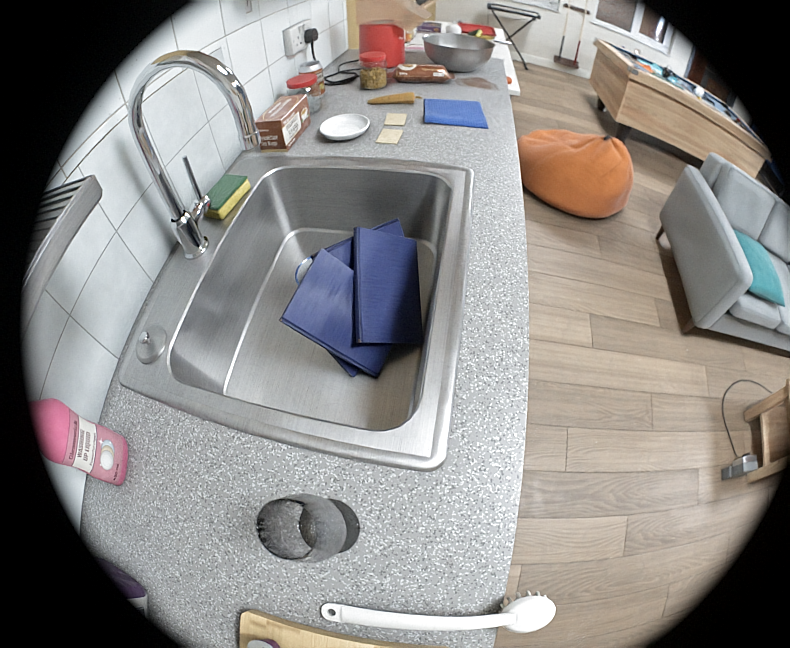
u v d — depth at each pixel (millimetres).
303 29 688
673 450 1228
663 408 1331
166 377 416
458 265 515
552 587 983
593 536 1076
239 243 596
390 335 595
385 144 680
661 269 1744
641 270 1727
